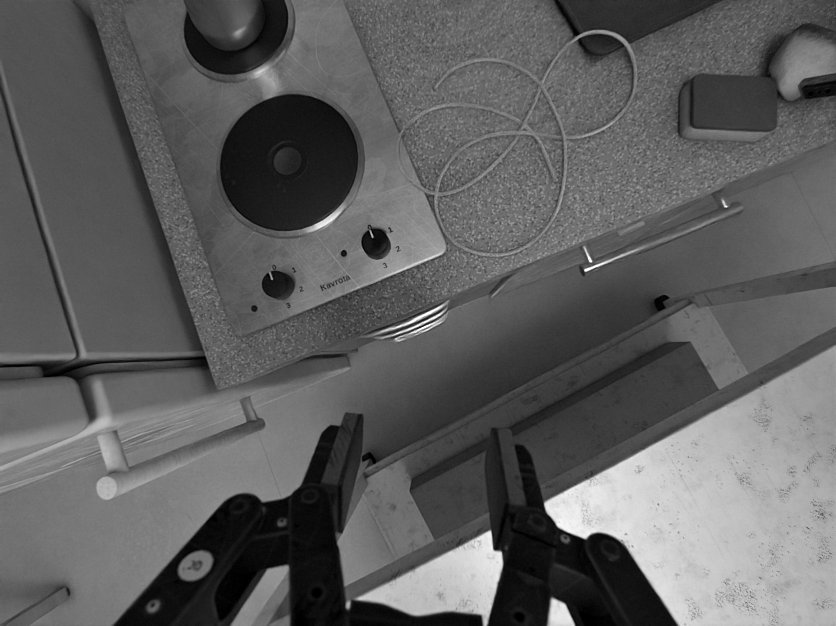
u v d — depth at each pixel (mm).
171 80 556
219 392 557
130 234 500
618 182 506
